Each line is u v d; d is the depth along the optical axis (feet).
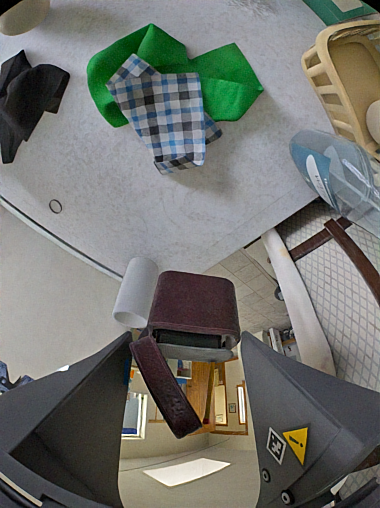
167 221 0.856
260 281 6.326
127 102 0.402
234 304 0.309
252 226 0.872
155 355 0.215
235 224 0.864
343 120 0.392
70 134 0.497
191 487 2.566
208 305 0.291
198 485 2.707
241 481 2.706
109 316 3.839
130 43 0.236
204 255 1.029
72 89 0.347
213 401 10.178
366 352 0.365
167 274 0.331
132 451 5.012
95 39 0.194
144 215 0.828
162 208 0.802
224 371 15.225
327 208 0.810
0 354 1.517
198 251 1.002
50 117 0.411
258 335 9.827
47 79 0.261
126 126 0.516
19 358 1.799
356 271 0.557
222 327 0.263
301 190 0.699
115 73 0.317
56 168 0.599
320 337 0.474
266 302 7.485
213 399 10.290
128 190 0.727
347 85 0.257
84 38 0.173
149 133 0.517
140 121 0.474
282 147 0.562
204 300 0.297
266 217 0.828
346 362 0.408
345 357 0.425
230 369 14.951
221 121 0.512
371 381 0.286
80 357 2.788
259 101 0.435
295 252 0.860
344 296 0.555
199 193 0.746
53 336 2.583
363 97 0.261
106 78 0.342
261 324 9.345
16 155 0.484
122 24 0.165
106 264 1.094
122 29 0.186
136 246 0.976
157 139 0.538
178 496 1.963
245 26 0.187
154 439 6.219
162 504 1.459
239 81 0.382
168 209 0.806
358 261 0.535
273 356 0.181
